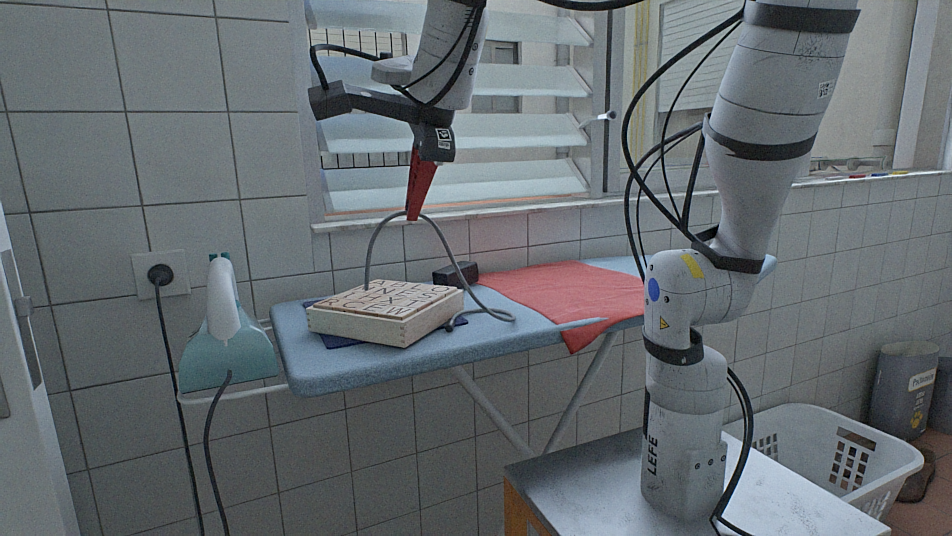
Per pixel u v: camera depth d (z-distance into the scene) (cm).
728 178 49.9
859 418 201.2
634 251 70.9
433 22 53.1
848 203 170.3
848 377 191.7
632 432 81.9
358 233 102.3
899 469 137.6
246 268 94.7
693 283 55.9
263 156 92.2
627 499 66.4
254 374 63.6
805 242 164.6
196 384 60.9
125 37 80.5
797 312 170.1
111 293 86.4
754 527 60.8
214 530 101.6
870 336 192.7
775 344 168.4
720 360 60.0
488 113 439.2
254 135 90.9
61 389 86.0
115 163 83.1
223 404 97.7
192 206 89.0
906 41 234.9
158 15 81.7
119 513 93.6
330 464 109.4
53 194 80.5
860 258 179.7
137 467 93.4
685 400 59.4
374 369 65.1
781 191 48.8
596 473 71.9
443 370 116.8
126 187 84.4
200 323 66.0
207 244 91.1
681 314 56.5
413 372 67.4
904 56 236.4
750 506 64.3
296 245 97.7
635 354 141.9
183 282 89.8
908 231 189.7
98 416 89.1
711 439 60.6
